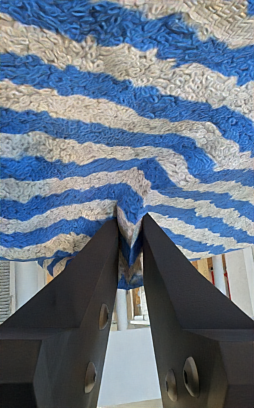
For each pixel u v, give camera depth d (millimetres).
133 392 444
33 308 78
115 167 104
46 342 53
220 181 105
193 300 80
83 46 63
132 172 109
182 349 73
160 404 8069
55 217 111
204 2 58
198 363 62
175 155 96
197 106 79
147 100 76
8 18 57
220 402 50
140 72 69
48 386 56
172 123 85
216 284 479
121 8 57
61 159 91
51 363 56
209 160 92
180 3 57
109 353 450
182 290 84
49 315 76
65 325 73
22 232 109
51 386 57
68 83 70
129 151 97
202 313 76
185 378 65
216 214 146
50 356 56
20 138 82
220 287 476
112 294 110
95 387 94
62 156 90
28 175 92
